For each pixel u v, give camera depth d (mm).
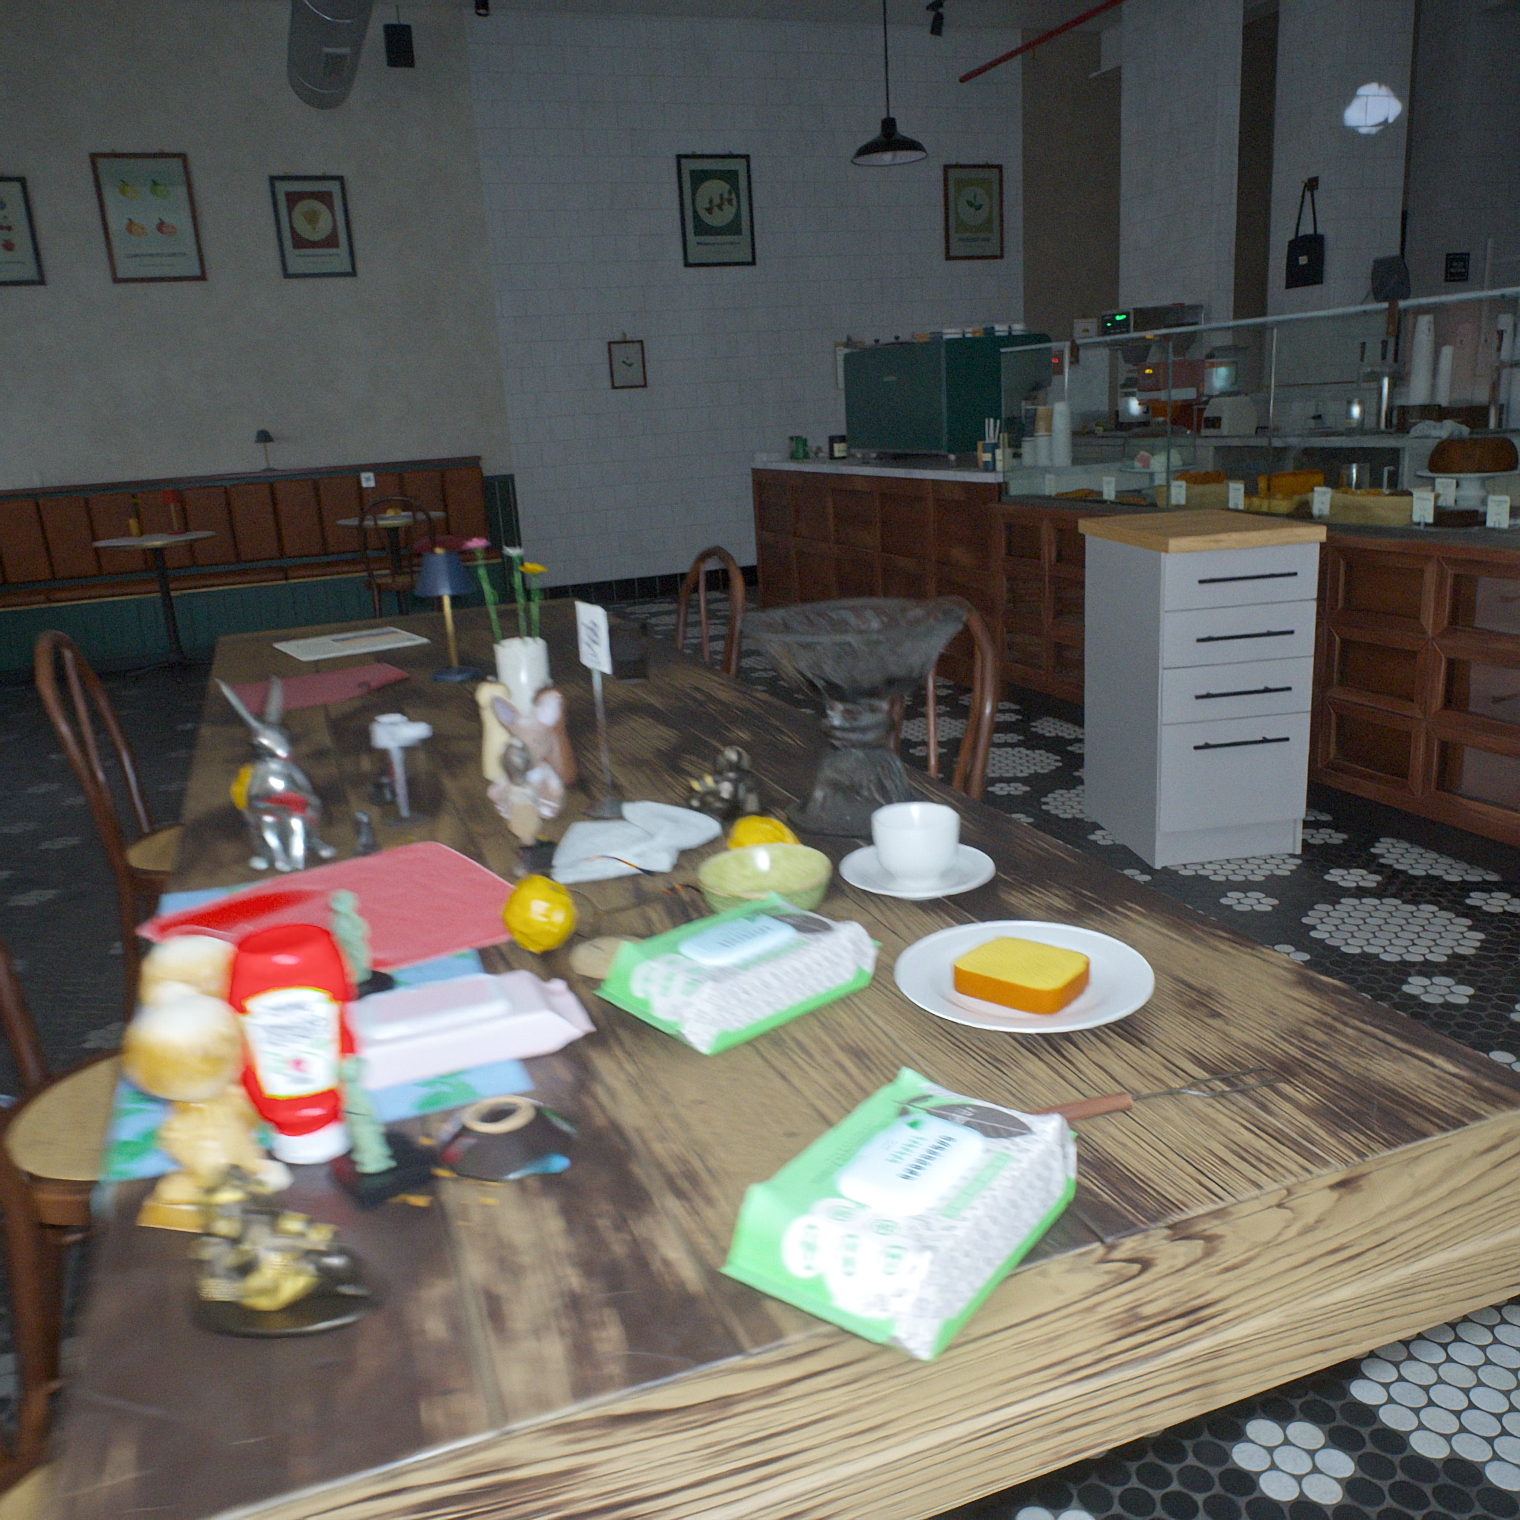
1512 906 3001
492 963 1158
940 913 1204
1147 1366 637
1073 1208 762
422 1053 949
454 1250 759
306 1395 651
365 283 7816
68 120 7111
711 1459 595
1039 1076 908
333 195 7637
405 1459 607
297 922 1279
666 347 8535
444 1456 607
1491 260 8496
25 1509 977
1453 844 3303
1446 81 8305
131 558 7557
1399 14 6967
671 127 8229
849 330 8948
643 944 1048
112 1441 629
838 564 6736
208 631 7466
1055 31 7701
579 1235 765
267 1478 601
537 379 8294
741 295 8630
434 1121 901
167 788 4786
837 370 8957
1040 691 4971
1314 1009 979
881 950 1132
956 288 9153
